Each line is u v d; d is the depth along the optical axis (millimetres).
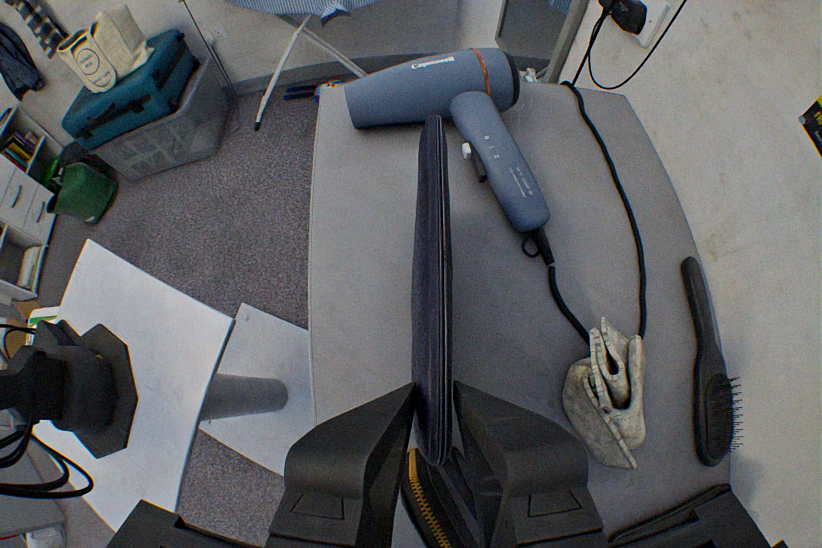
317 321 267
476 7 944
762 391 204
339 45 1367
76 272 390
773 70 129
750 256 225
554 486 59
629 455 184
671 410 242
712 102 229
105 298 377
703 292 259
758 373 213
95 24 500
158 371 349
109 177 1313
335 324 267
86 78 655
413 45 1424
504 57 262
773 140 162
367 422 88
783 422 167
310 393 1069
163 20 898
